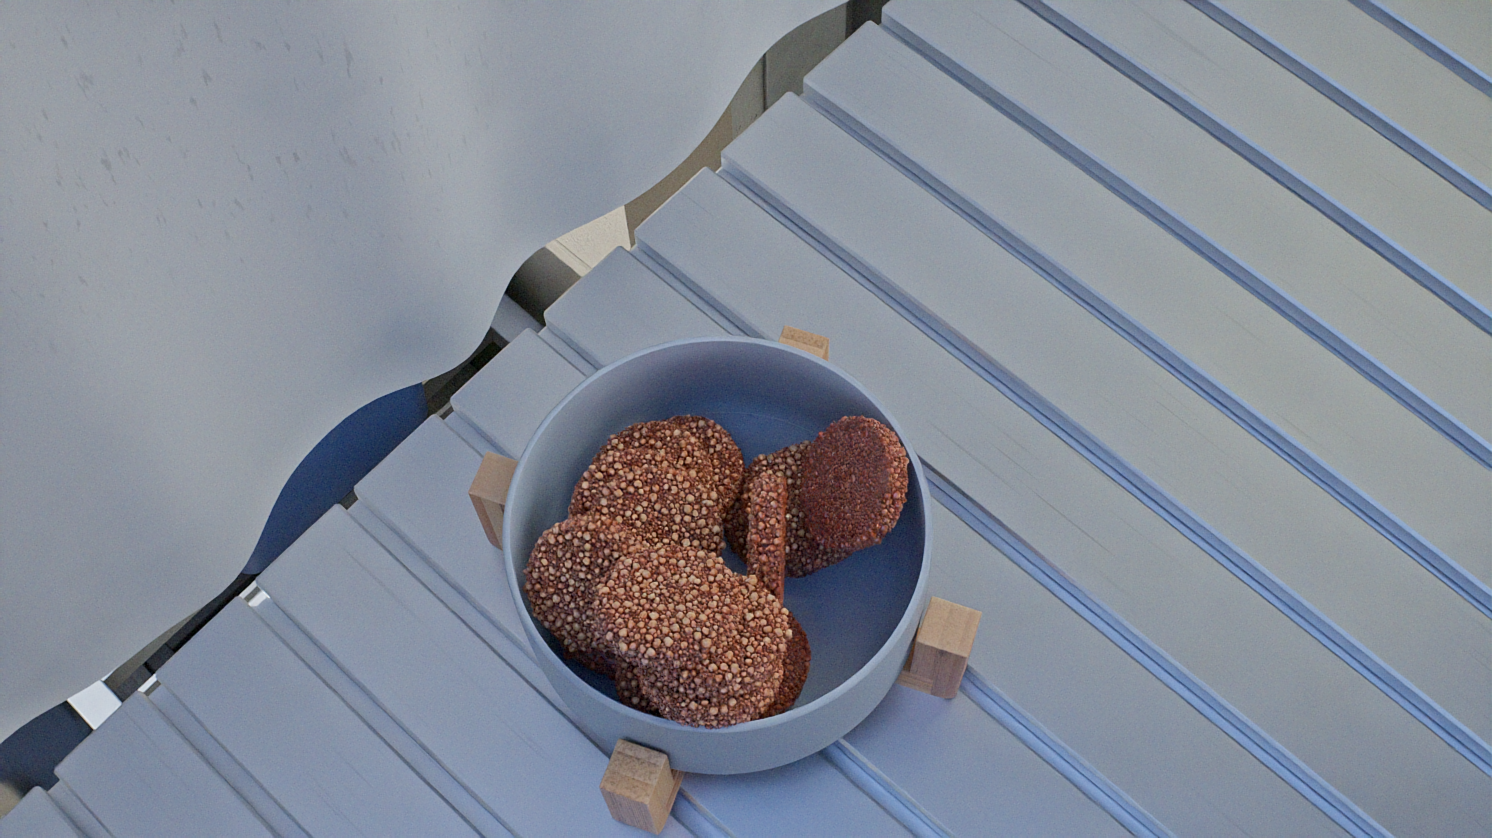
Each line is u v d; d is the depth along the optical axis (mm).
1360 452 737
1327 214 801
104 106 513
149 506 641
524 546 675
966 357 773
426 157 640
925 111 814
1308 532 722
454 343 748
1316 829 670
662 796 649
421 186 649
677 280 793
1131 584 715
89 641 679
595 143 744
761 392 706
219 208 592
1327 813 684
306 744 693
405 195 645
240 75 549
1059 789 680
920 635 647
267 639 712
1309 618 715
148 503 640
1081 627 708
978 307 770
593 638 637
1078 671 700
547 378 760
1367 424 743
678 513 644
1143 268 777
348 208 635
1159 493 734
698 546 643
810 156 805
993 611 711
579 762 689
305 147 595
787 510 677
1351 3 853
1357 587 712
